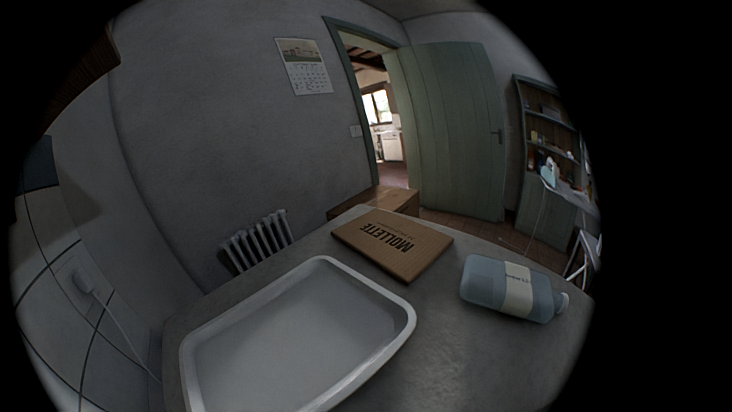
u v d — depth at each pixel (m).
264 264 0.392
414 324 0.167
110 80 0.231
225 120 0.681
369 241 0.331
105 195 0.294
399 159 4.071
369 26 0.749
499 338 0.108
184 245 0.775
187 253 0.795
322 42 0.700
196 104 0.576
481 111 0.838
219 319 0.261
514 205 1.155
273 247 0.995
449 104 1.064
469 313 0.157
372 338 0.187
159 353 0.271
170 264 0.640
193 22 0.297
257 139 0.798
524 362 0.060
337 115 0.973
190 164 0.674
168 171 0.628
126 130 0.432
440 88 1.015
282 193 0.974
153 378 0.199
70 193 0.139
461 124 1.102
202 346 0.236
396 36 0.909
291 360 0.192
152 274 0.445
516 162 0.910
